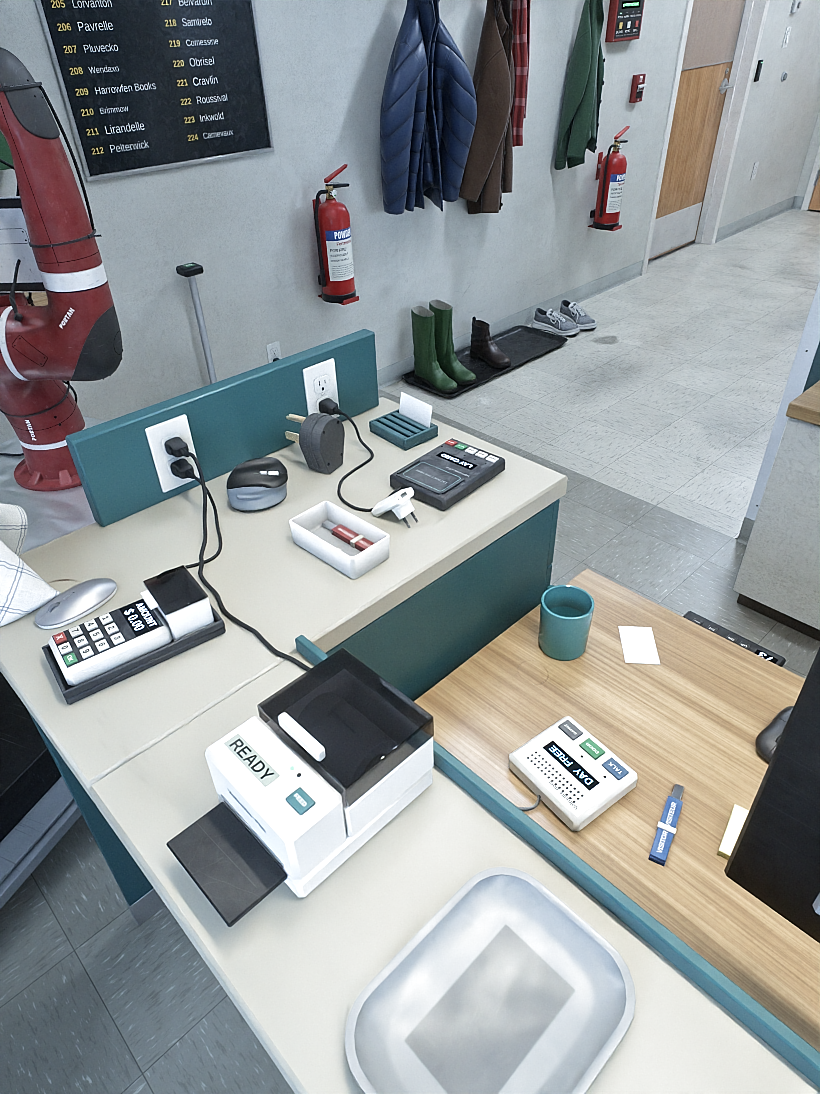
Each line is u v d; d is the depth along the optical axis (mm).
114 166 2439
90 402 2716
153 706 828
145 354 2787
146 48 2365
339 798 616
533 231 4081
